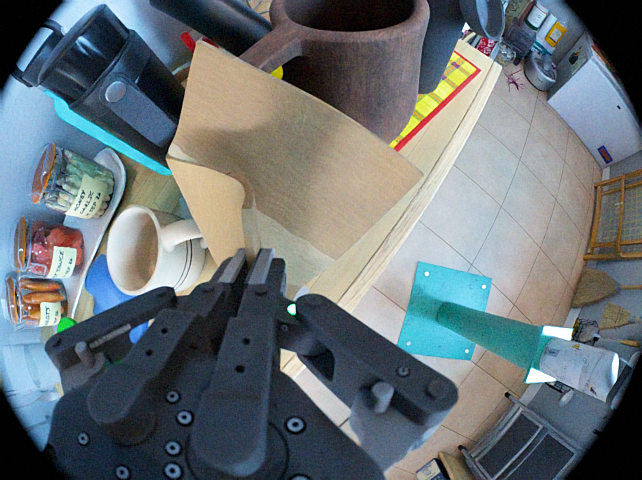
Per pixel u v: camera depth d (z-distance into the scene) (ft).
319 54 0.386
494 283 3.403
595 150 3.041
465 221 3.580
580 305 2.739
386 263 0.848
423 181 0.867
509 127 3.646
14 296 0.559
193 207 0.514
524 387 3.027
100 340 0.181
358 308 3.621
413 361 0.183
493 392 3.134
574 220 3.251
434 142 0.878
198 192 0.481
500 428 2.869
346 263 0.864
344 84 0.460
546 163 3.468
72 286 1.002
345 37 0.337
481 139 3.690
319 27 0.556
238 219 0.460
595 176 3.214
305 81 0.494
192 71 0.371
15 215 0.635
